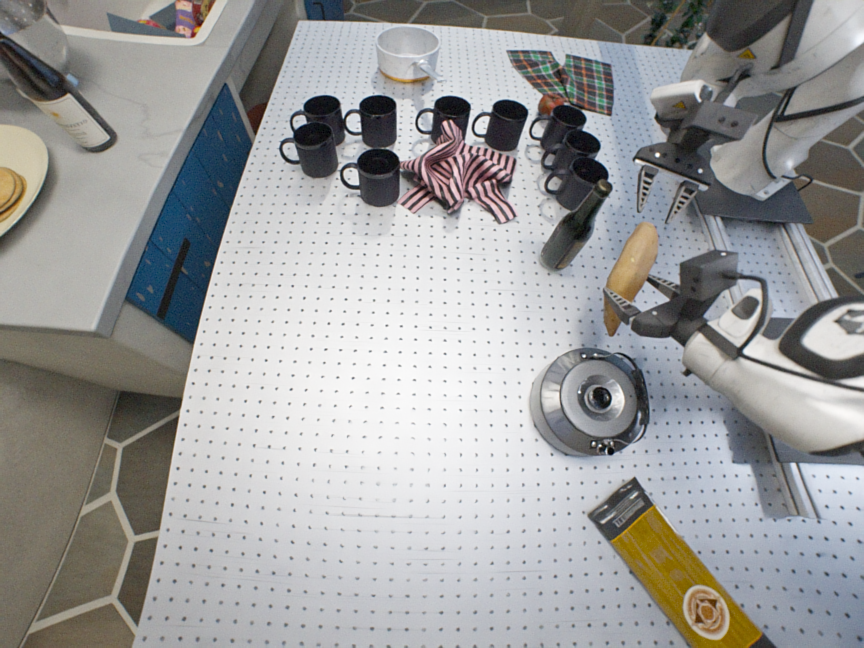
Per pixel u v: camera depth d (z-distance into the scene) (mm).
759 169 746
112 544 1164
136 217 627
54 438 1090
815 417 325
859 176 1989
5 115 713
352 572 527
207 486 562
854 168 2013
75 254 595
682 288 424
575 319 695
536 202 795
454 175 718
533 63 978
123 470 1256
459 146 830
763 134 708
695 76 489
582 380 576
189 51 816
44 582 1100
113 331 626
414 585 523
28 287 568
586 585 528
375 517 559
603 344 679
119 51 808
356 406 622
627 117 931
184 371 876
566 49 1041
